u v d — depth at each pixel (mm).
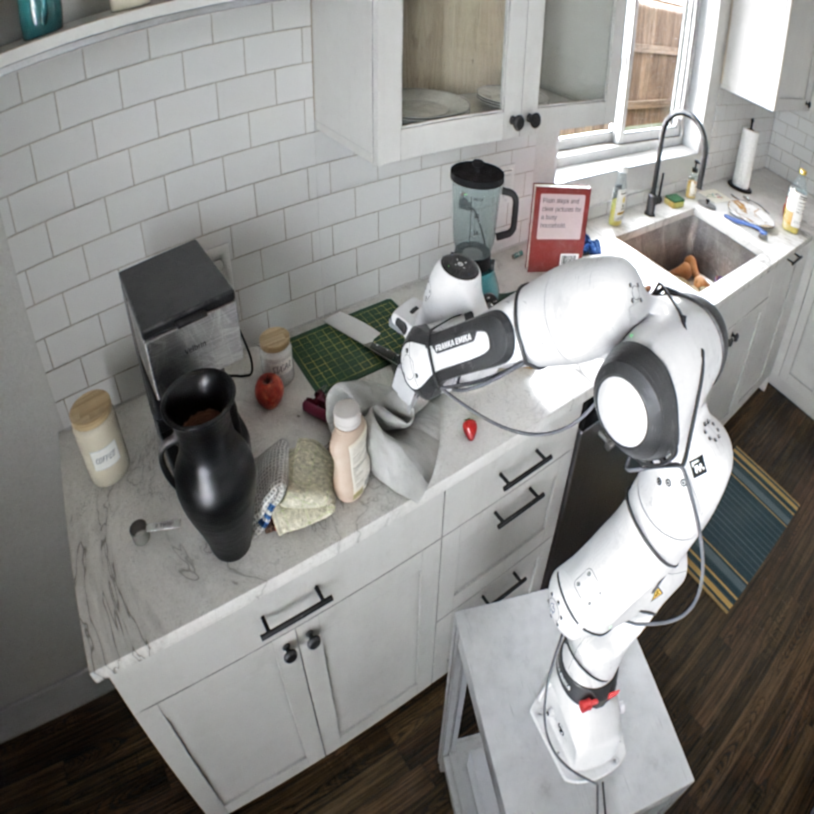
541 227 1725
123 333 1230
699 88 2341
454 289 909
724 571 2076
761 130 2846
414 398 1067
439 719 1703
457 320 904
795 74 2174
